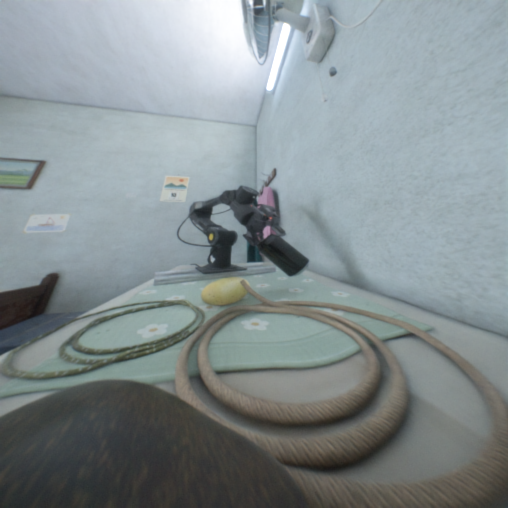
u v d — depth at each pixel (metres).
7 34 1.351
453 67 0.257
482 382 0.116
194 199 1.860
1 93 1.881
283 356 0.151
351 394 0.107
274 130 1.360
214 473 0.051
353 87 0.474
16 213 1.502
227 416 0.103
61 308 1.317
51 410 0.053
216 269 0.493
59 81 1.748
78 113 2.002
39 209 1.547
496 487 0.068
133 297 0.319
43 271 1.383
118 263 1.501
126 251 1.548
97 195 1.688
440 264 0.256
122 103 2.033
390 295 0.330
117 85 1.799
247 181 2.076
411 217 0.301
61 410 0.053
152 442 0.051
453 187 0.247
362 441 0.083
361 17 0.461
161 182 1.865
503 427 0.088
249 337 0.183
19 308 1.144
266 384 0.125
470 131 0.234
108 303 0.301
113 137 1.966
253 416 0.099
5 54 1.494
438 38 0.279
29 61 1.553
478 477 0.070
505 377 0.129
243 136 2.343
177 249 1.634
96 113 2.047
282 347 0.165
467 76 0.240
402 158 0.324
